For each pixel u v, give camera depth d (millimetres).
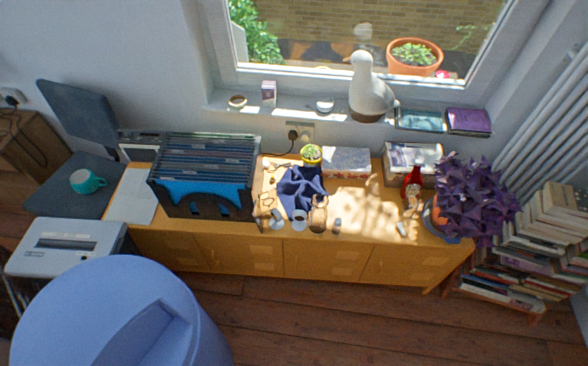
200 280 1882
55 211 1618
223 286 1860
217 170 1249
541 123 1337
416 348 1665
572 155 1397
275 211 1323
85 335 737
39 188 1706
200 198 1280
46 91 1530
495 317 1755
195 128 1759
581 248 1221
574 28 1095
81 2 1267
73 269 878
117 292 809
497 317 1755
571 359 1633
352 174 1522
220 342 1374
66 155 2032
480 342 1681
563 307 1786
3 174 1922
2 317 1328
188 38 1328
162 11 1250
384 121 1530
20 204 2071
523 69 1269
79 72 1555
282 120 1622
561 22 1086
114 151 1820
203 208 1344
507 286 1591
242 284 1867
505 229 1372
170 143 1317
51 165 1927
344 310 1779
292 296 1825
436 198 1241
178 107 1650
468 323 1737
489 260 1460
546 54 1178
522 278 1467
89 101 1468
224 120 1679
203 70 1505
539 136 1340
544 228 1201
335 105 1600
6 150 1643
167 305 882
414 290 1844
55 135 1932
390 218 1423
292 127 1604
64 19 1337
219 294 1833
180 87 1542
